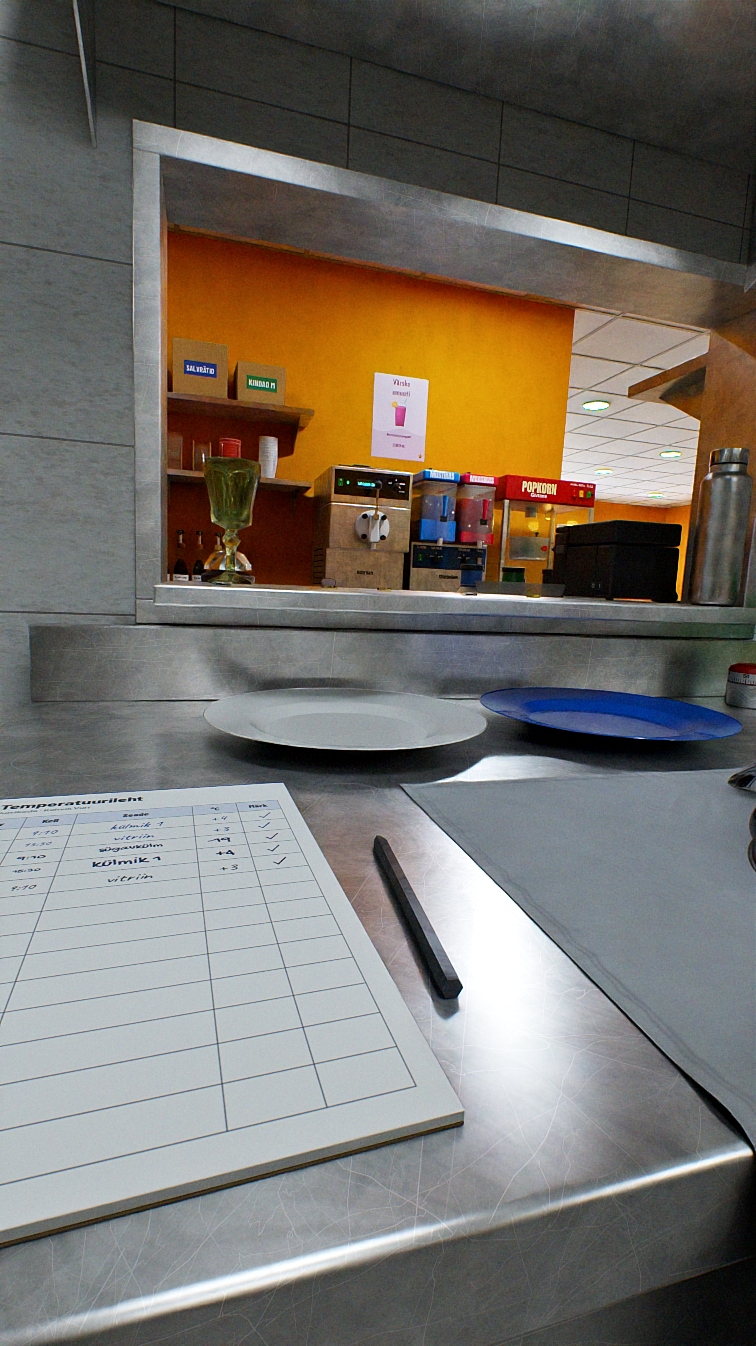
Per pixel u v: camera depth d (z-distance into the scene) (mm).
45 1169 153
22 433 698
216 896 288
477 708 792
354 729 629
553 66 728
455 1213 152
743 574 1010
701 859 363
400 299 3195
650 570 1099
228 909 277
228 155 709
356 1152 166
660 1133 177
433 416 3334
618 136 838
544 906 301
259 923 267
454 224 801
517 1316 157
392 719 684
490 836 383
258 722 618
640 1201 163
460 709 674
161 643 735
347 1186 157
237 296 2982
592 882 328
